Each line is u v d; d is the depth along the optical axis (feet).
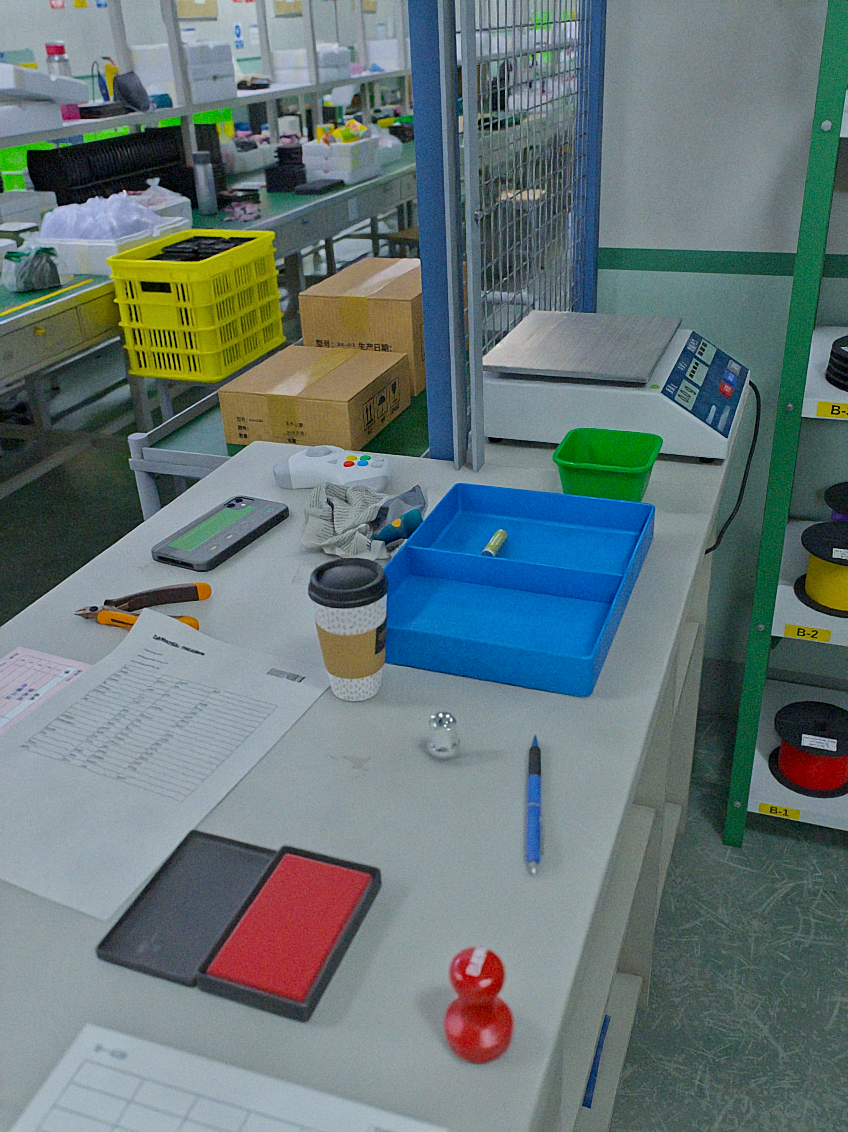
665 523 3.595
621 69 5.674
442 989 1.922
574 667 2.665
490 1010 1.770
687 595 3.163
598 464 3.586
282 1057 1.810
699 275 6.040
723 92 5.550
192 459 4.763
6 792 2.469
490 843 2.253
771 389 6.202
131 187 13.059
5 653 3.030
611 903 4.122
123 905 2.140
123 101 12.653
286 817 2.355
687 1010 5.241
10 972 2.000
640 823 4.516
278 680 2.841
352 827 2.316
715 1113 4.750
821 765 5.969
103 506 11.085
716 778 6.789
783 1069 4.930
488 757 2.512
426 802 2.379
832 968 5.428
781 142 5.564
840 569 5.371
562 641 2.932
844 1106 4.753
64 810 2.403
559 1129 2.315
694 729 5.917
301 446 4.393
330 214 13.690
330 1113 1.672
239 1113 1.679
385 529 3.382
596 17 5.480
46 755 2.589
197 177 12.419
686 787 6.133
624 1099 4.830
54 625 3.161
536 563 3.132
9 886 2.202
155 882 2.174
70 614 3.216
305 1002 1.848
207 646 3.004
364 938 2.036
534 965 1.961
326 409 4.705
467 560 3.213
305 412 4.753
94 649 3.028
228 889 2.154
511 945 2.005
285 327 15.579
